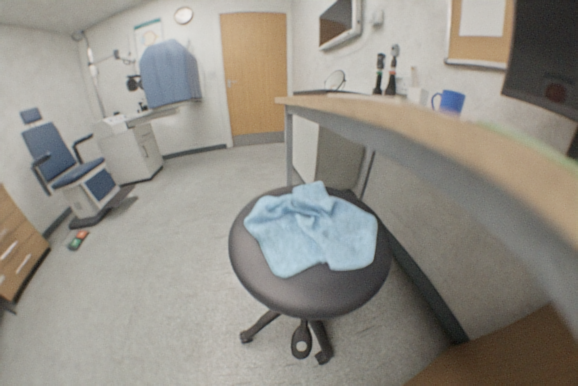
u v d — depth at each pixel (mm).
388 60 532
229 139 2323
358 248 252
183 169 1815
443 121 66
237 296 628
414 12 283
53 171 634
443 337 360
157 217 1062
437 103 394
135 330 422
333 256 231
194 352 412
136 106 1615
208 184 1457
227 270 736
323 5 775
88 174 848
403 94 519
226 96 1940
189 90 1157
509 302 168
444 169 97
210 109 1992
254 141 2449
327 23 767
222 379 347
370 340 442
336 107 188
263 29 1459
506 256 212
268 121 2302
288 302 194
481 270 293
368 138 190
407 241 668
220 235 930
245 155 2079
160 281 647
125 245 811
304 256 246
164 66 950
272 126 2364
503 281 207
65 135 950
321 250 238
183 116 1940
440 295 452
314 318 187
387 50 509
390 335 440
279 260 242
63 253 635
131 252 771
